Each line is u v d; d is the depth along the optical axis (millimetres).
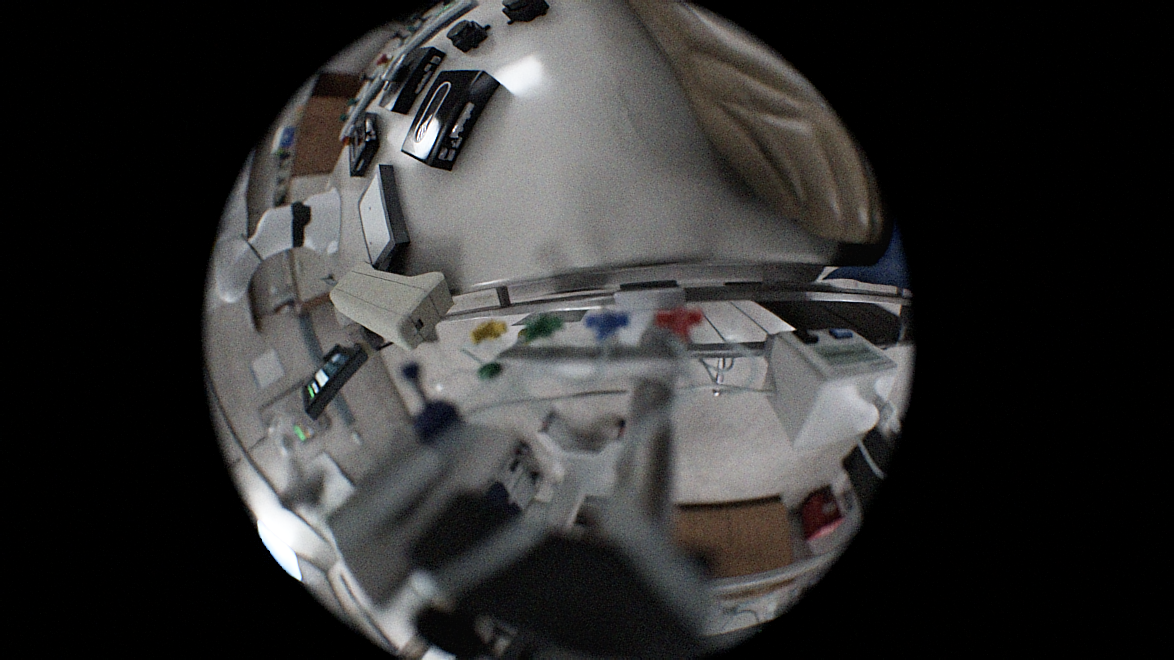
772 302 314
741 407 883
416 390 77
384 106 133
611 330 116
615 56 79
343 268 379
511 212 177
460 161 171
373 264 256
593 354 131
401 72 97
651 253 149
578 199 153
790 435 83
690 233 132
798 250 94
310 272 1061
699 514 1139
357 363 353
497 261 202
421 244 233
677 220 132
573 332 1108
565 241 171
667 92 86
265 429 665
